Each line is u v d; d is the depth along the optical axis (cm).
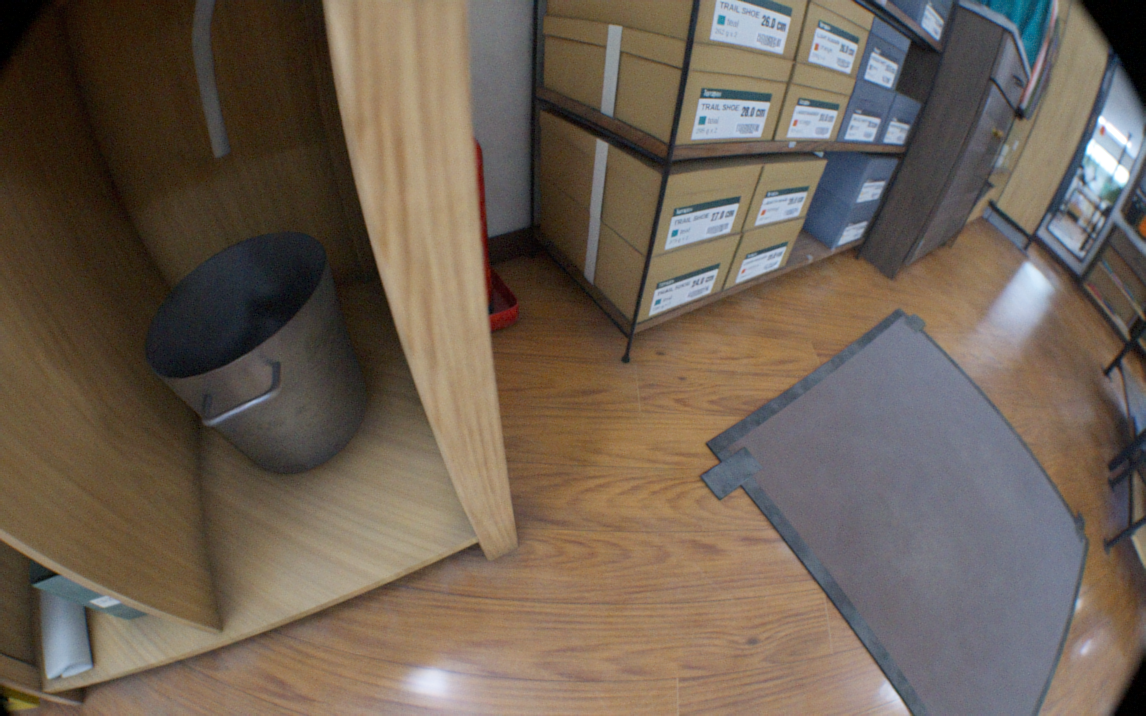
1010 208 150.2
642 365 74.8
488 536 45.1
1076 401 76.8
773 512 57.3
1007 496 56.8
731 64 39.7
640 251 60.6
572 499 58.6
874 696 38.7
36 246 17.9
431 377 22.9
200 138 39.5
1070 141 91.2
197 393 30.9
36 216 17.5
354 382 49.2
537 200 85.2
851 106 55.8
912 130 75.3
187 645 31.3
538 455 62.8
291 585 38.8
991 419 69.9
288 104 44.4
